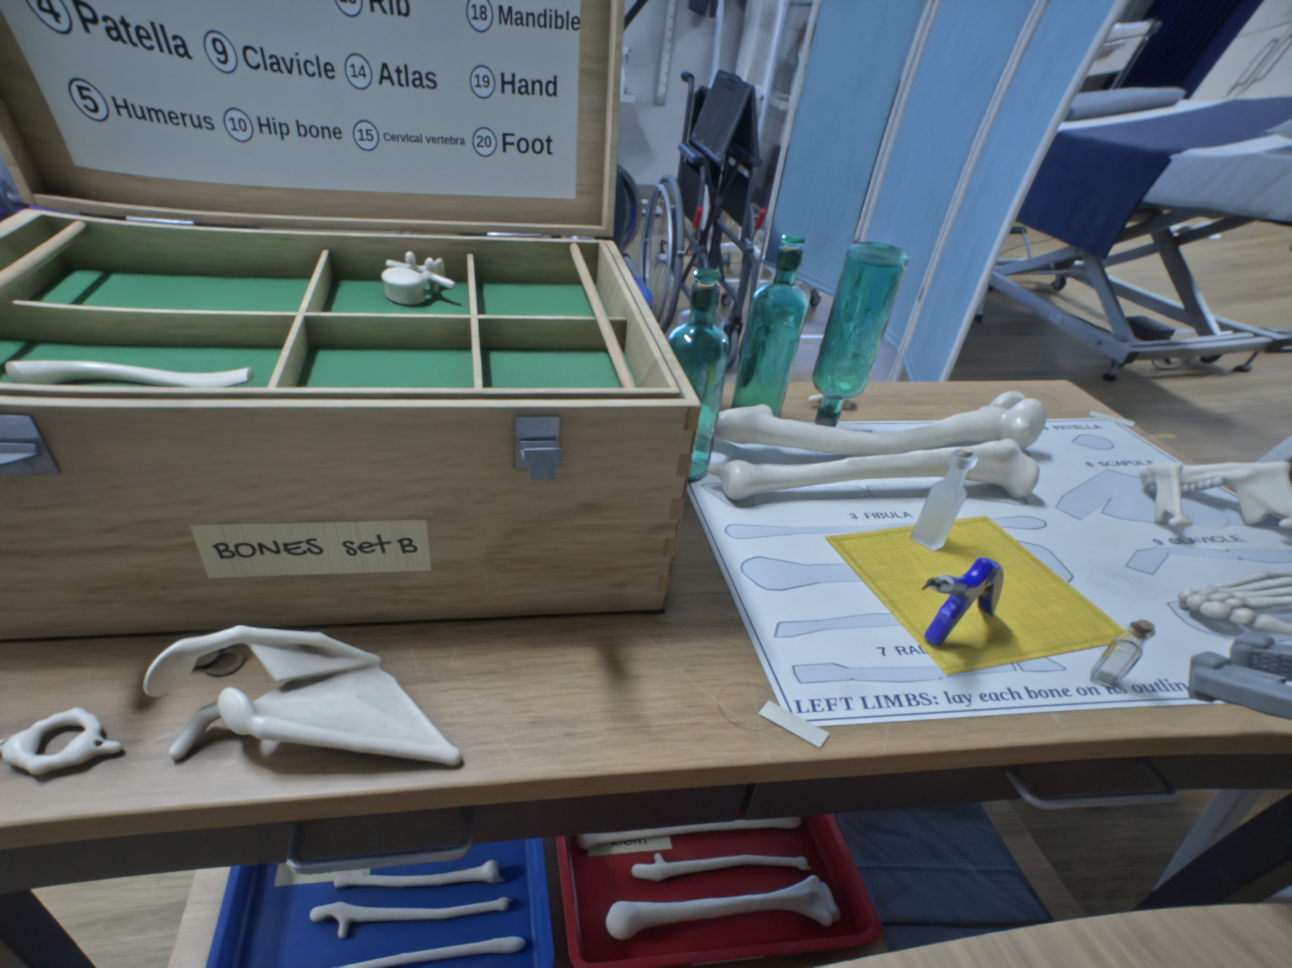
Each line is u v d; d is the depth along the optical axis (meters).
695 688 0.610
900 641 0.668
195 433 0.508
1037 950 0.577
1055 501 0.867
